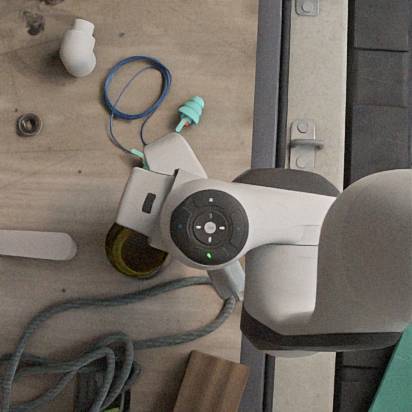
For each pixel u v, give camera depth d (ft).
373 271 2.057
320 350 2.679
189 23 4.150
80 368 3.904
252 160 4.089
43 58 4.147
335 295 2.342
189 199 2.822
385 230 2.013
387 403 3.882
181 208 2.825
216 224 2.805
